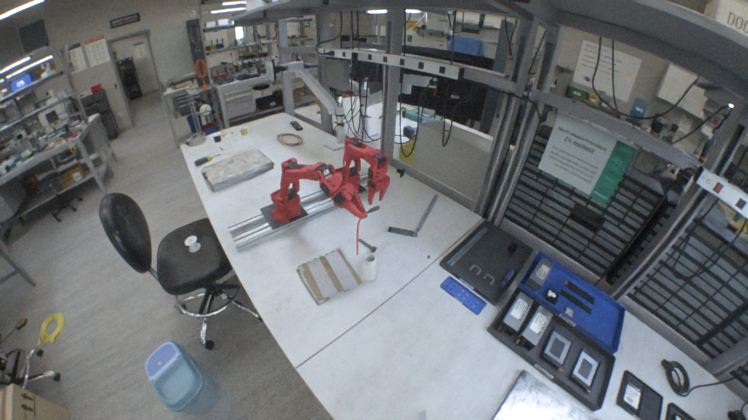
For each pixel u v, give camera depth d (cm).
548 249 91.0
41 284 133.9
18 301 113.0
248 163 125.3
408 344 62.3
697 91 192.5
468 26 299.9
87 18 266.3
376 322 67.3
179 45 271.7
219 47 322.4
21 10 150.5
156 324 134.5
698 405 32.2
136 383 102.1
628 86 298.7
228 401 107.2
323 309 69.8
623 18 29.5
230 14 480.3
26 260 149.1
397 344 62.3
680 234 44.8
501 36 282.5
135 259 83.7
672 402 35.6
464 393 51.7
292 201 84.2
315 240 90.7
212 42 488.1
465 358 58.8
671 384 40.4
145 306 143.1
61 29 236.6
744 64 13.0
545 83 62.7
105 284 150.4
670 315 55.3
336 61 131.5
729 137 27.0
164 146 357.3
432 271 81.4
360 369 57.0
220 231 92.1
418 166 130.2
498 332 61.1
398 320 67.8
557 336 60.8
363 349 61.1
